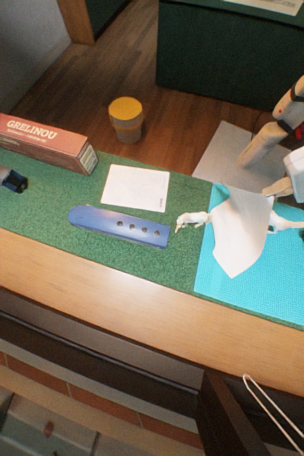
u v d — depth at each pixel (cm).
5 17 115.1
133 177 53.8
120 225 38.2
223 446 22.6
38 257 44.9
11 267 43.8
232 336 39.2
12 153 56.8
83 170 50.3
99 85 155.0
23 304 39.2
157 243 37.5
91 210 39.6
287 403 33.2
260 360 37.5
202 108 145.7
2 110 135.8
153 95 150.7
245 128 138.4
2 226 47.7
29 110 143.0
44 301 41.2
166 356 36.2
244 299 41.7
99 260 44.9
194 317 40.5
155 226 38.5
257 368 36.9
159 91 152.8
